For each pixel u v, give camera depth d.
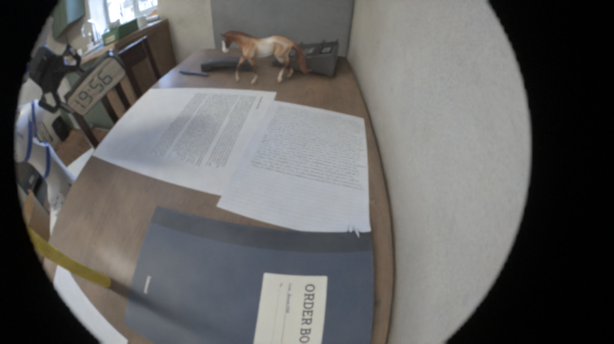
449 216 0.127
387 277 0.179
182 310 0.142
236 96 0.464
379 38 0.368
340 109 0.428
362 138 0.360
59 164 0.339
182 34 1.258
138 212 0.244
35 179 0.794
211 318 0.141
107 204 0.244
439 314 0.071
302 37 0.739
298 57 0.469
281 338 0.127
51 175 0.291
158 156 0.328
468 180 0.108
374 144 0.350
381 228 0.232
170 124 0.394
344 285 0.169
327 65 0.525
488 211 0.070
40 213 0.548
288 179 0.297
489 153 0.081
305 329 0.134
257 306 0.156
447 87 0.149
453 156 0.139
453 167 0.137
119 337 0.085
